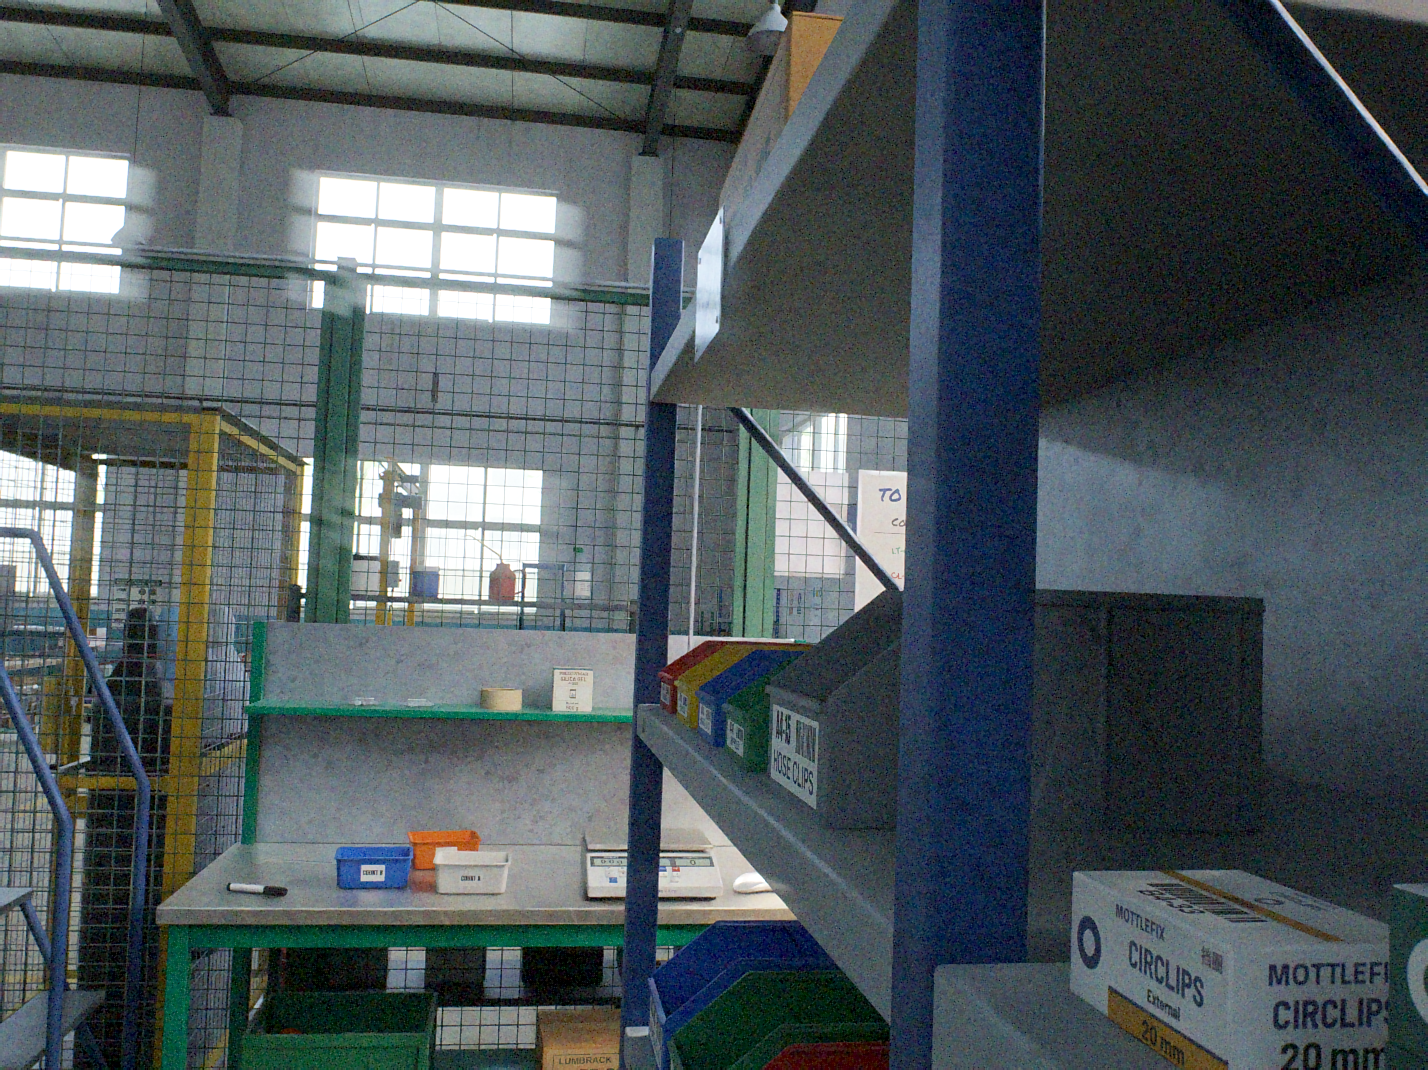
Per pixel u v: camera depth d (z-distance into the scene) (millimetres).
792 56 925
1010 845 377
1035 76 392
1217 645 632
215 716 3858
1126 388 1132
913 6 461
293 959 3082
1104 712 619
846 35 531
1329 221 682
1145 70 506
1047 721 615
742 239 784
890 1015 407
